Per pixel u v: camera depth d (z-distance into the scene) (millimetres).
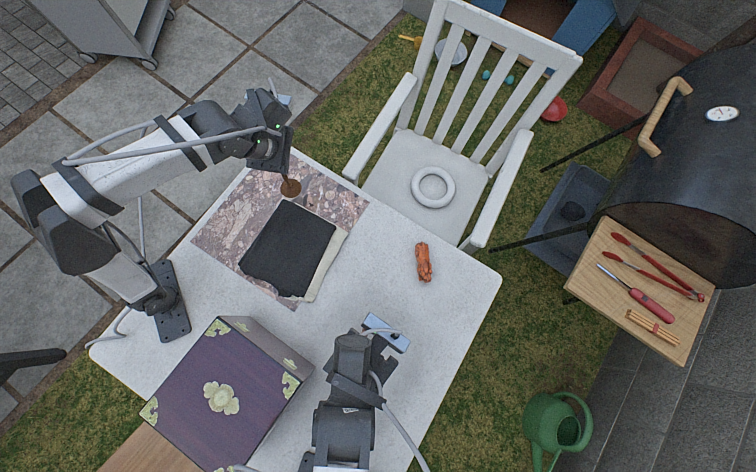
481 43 870
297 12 1954
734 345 1029
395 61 1893
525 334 1492
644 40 1952
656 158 837
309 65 1849
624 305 818
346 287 800
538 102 916
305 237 812
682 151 799
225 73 1803
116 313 1423
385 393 737
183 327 743
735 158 735
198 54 1828
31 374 1336
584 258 847
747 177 711
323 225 809
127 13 1521
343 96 1805
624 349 1409
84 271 437
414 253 834
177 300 751
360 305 790
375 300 795
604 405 1316
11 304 1407
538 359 1464
